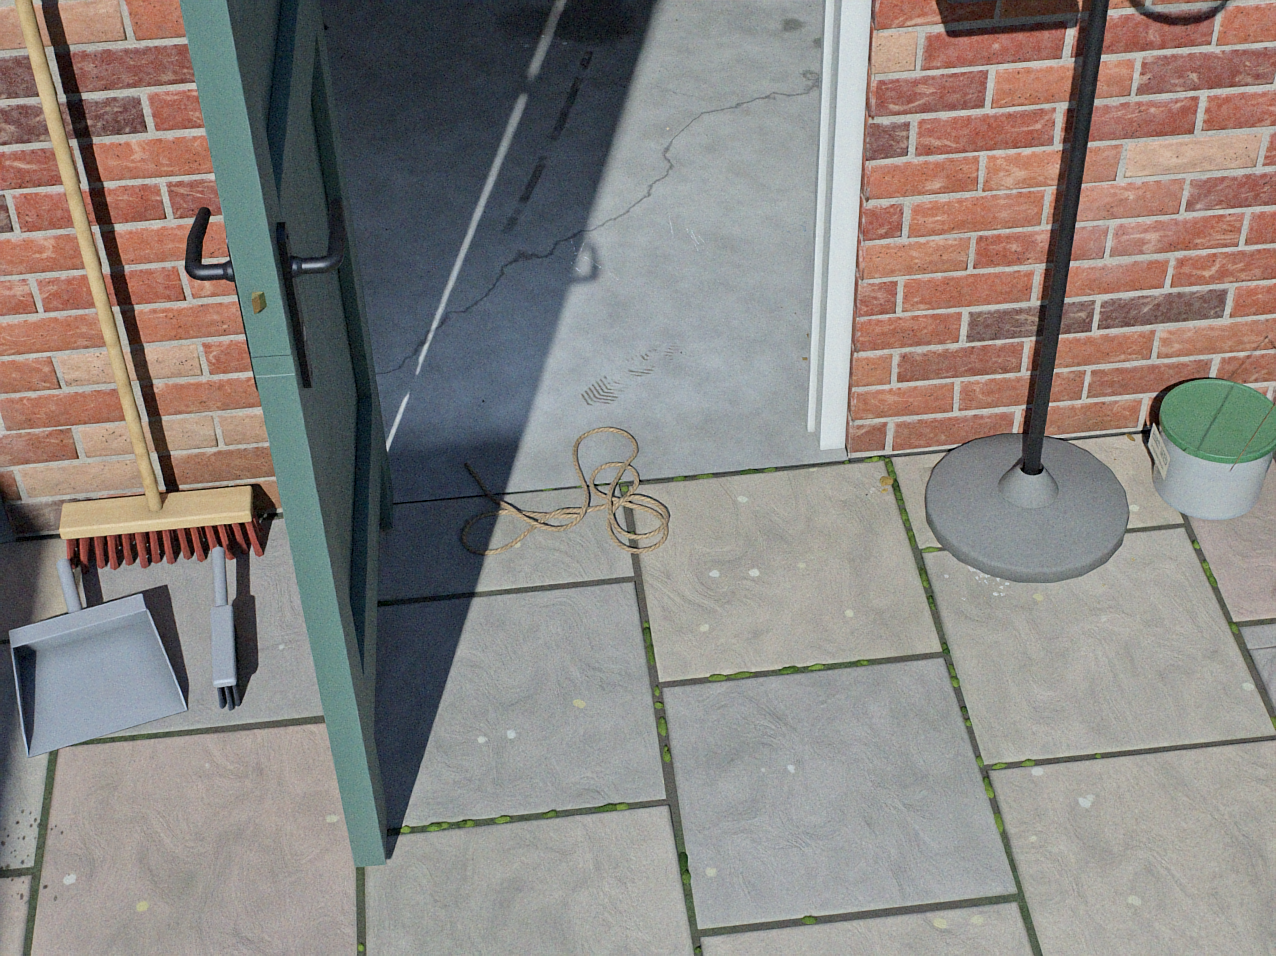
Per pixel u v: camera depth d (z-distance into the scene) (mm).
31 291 3025
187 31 1918
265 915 2789
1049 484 3282
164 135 2870
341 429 2860
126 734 3040
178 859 2863
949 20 2888
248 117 1990
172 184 2923
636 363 3659
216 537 3321
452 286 3843
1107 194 3133
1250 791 2908
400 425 3547
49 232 2958
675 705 3057
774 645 3140
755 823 2887
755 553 3292
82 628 3165
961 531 3267
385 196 4071
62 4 2712
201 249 2202
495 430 3531
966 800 2909
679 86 4354
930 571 3252
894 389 3359
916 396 3374
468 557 3302
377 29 4562
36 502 3309
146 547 3308
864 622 3172
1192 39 2959
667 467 3450
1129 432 3510
